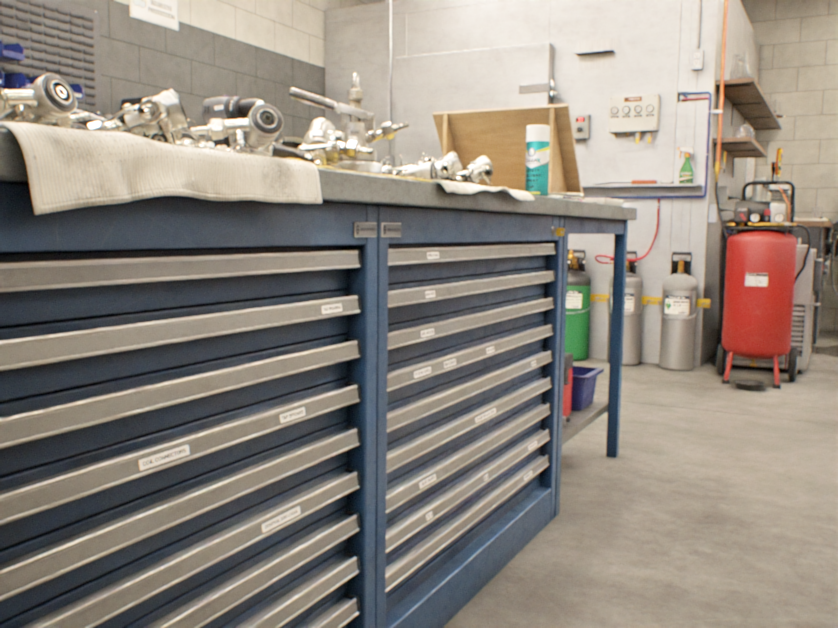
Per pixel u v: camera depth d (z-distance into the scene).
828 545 2.164
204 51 4.929
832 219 6.786
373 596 1.417
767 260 4.285
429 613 1.626
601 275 5.222
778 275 4.291
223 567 1.111
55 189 0.745
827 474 2.802
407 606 1.569
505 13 5.363
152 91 4.583
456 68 5.464
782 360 4.802
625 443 3.178
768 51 6.896
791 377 4.508
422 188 1.430
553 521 2.317
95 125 0.919
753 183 4.645
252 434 1.107
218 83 5.055
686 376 4.667
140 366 0.955
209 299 1.053
